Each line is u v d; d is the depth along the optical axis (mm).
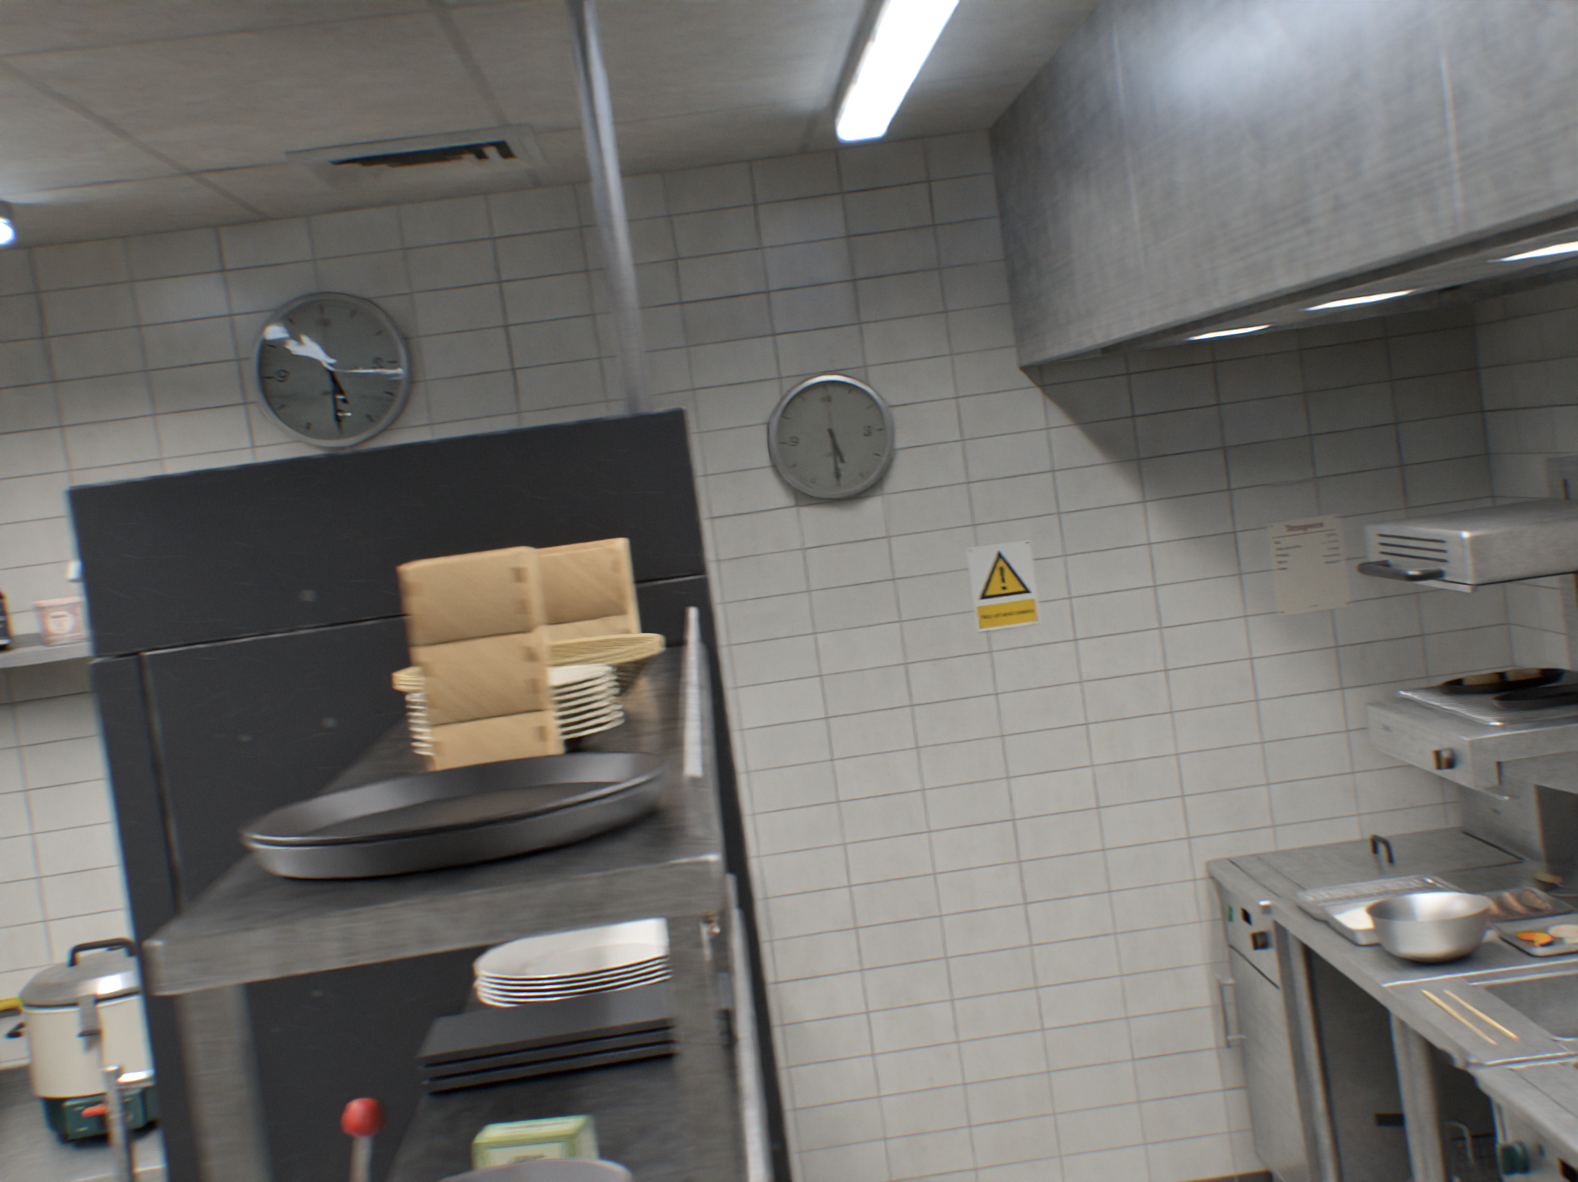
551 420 5164
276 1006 2655
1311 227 2733
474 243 5132
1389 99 2395
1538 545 4085
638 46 3602
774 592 5216
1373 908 4233
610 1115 1892
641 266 5156
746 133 4719
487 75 3681
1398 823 5328
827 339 5189
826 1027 5281
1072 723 5272
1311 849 5240
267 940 1203
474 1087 2042
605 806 1320
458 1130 1913
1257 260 2997
